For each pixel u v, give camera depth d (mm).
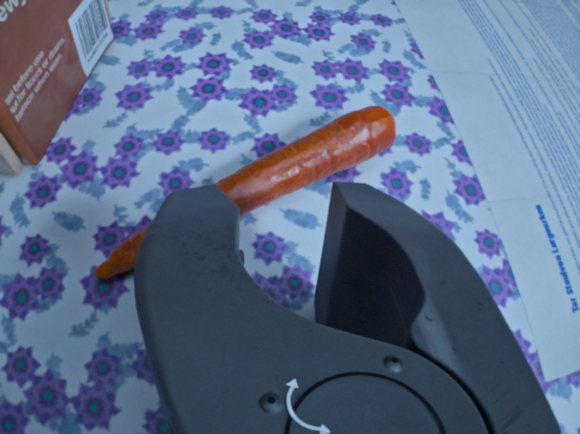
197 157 222
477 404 68
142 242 102
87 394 164
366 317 126
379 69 267
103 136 223
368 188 140
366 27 287
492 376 71
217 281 87
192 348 73
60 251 191
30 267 186
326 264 156
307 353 74
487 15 317
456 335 79
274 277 197
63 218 199
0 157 184
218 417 62
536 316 199
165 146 224
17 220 196
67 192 206
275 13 284
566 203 234
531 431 62
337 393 67
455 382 70
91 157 216
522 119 262
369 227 116
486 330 81
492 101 266
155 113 233
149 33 265
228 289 85
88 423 159
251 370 70
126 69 248
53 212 200
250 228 207
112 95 237
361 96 254
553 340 194
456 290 90
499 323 82
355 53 272
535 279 209
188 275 88
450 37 294
